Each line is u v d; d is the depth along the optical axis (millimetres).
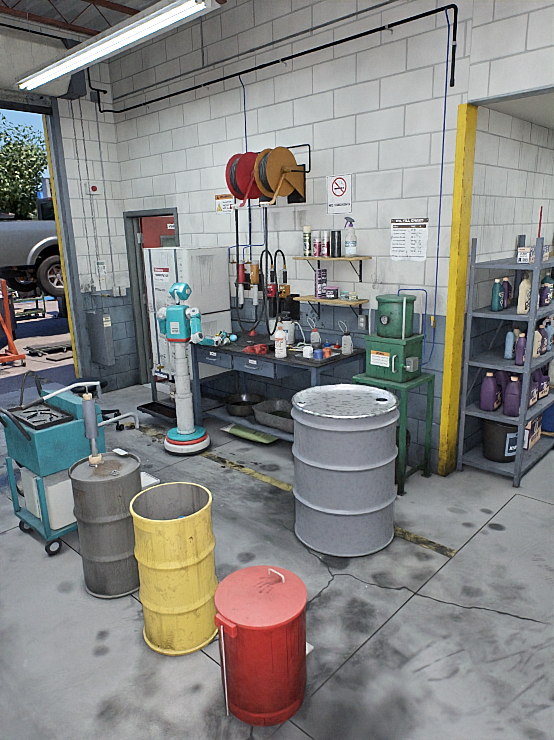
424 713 2101
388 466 3076
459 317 3795
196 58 4945
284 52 4265
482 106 3554
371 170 3955
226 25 4617
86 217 5990
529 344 3598
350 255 4061
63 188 5660
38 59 4978
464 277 3752
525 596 2740
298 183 4344
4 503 3866
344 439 2926
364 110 3892
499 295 3781
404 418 3663
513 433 3962
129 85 5709
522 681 2233
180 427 4653
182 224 5586
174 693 2227
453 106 3454
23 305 15120
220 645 2092
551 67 3040
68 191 5704
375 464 2990
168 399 5626
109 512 2700
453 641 2459
